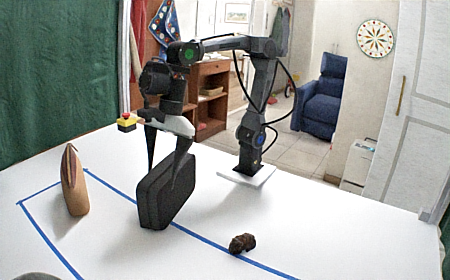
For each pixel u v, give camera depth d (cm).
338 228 70.5
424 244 61.9
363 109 202.1
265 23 404.5
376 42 177.5
